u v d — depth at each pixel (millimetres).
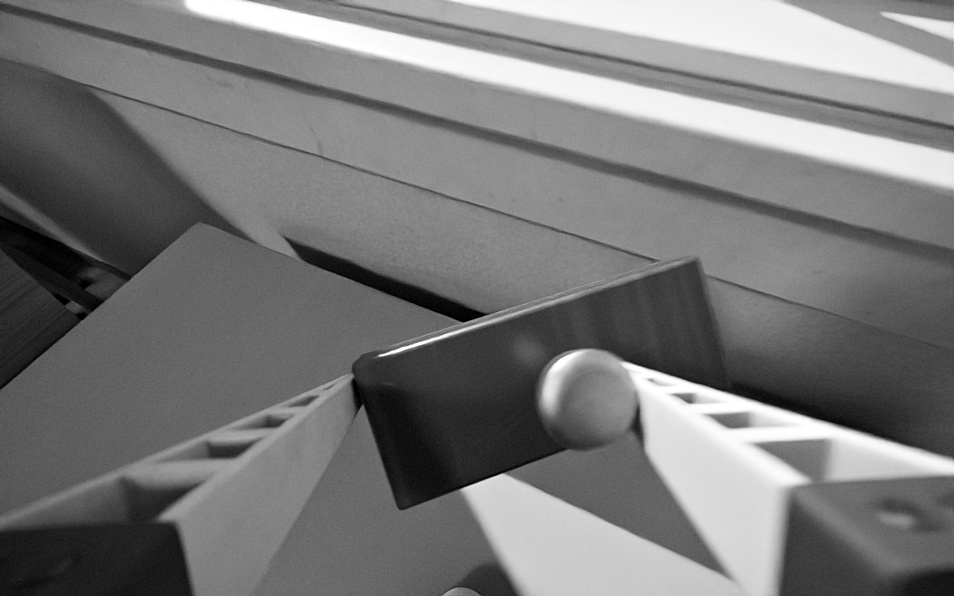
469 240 310
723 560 57
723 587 216
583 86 159
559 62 170
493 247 304
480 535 229
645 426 83
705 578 218
